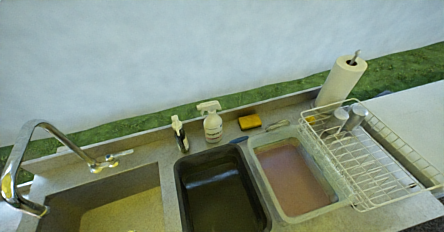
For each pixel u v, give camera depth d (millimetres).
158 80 816
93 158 920
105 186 914
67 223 901
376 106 1187
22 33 576
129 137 895
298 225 750
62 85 713
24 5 538
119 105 848
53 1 550
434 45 3021
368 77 2614
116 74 743
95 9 586
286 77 1055
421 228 1558
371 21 973
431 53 2905
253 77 977
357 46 1071
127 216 990
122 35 654
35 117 768
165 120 2155
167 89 865
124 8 602
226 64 868
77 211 963
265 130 981
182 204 649
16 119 760
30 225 764
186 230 605
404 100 1216
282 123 980
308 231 739
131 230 952
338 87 928
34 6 545
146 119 2179
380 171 799
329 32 925
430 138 1053
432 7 1046
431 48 2978
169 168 885
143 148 949
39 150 1954
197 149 944
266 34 823
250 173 713
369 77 2614
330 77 941
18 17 551
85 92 758
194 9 668
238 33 778
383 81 2563
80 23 600
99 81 741
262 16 760
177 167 728
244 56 862
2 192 481
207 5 672
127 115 903
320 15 840
